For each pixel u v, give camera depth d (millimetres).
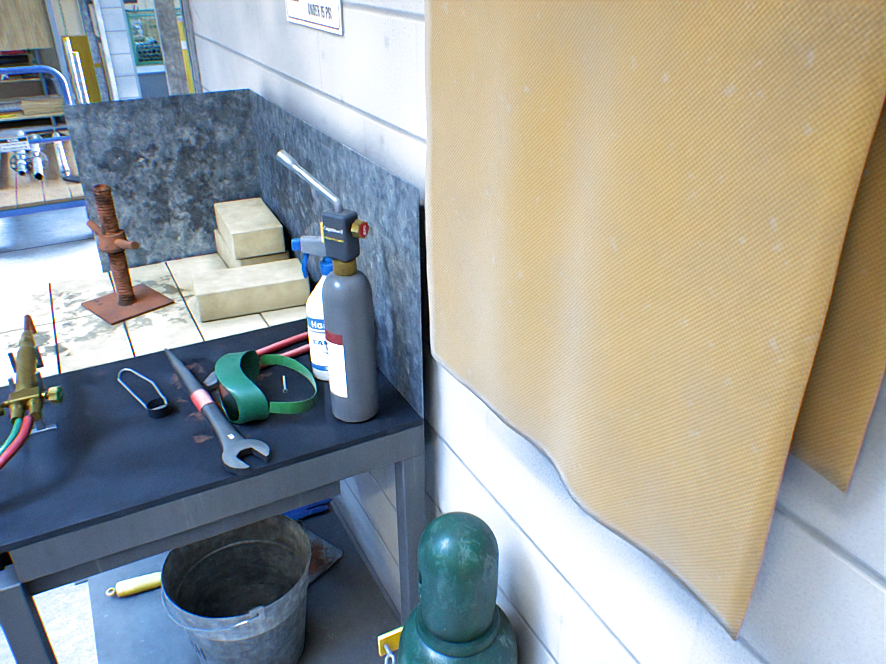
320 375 1278
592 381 607
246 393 1139
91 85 5939
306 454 1104
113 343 1416
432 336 896
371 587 1647
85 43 5799
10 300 1592
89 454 1108
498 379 759
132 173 1669
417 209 1016
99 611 1595
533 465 952
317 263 1521
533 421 731
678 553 577
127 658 1490
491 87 653
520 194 644
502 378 750
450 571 913
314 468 1122
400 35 1014
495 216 689
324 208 1394
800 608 599
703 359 500
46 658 1043
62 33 7103
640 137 499
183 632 1545
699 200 471
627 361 566
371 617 1574
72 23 7107
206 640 1330
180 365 1289
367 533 1786
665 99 474
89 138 1599
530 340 690
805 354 428
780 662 633
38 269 3927
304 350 1364
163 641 1525
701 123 454
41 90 7220
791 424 448
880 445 501
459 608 938
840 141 378
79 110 1568
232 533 1521
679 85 462
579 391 629
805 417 514
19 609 990
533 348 690
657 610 778
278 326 1471
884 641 534
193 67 2441
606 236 549
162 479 1054
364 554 1861
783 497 588
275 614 1328
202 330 1461
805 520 574
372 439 1151
